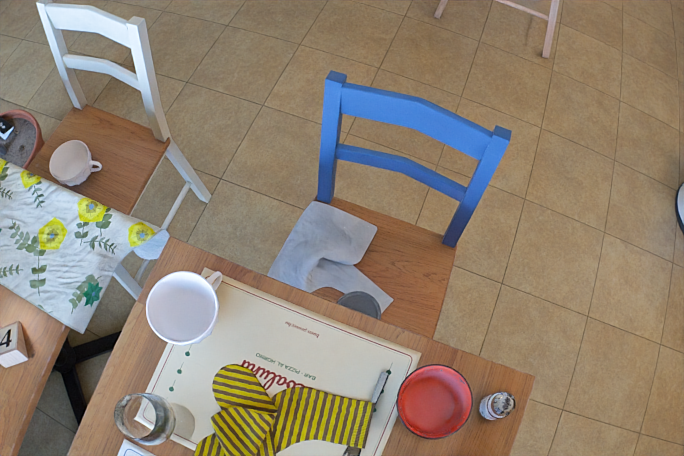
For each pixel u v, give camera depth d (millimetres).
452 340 1627
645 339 1620
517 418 833
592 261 1732
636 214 1807
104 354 1586
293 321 897
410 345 884
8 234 948
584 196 1831
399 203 1805
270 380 858
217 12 2151
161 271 927
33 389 832
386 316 1191
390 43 2084
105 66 1215
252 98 1965
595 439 1492
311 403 842
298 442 817
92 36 2113
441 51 2075
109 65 1204
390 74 2019
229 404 838
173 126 1916
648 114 1998
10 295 899
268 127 1915
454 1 2201
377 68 2029
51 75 2030
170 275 847
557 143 1917
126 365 859
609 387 1559
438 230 1769
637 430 1495
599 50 2129
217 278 889
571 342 1622
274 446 810
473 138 947
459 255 1736
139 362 862
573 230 1777
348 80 2003
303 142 1892
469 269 1718
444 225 1777
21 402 821
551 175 1861
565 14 2211
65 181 1240
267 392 850
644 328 1636
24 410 815
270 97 1968
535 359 1602
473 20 2156
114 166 1331
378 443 819
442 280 1225
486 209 1802
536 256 1738
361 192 1819
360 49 2067
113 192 1301
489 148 943
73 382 1500
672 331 1629
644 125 1973
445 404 828
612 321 1648
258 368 865
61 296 901
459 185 1083
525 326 1644
